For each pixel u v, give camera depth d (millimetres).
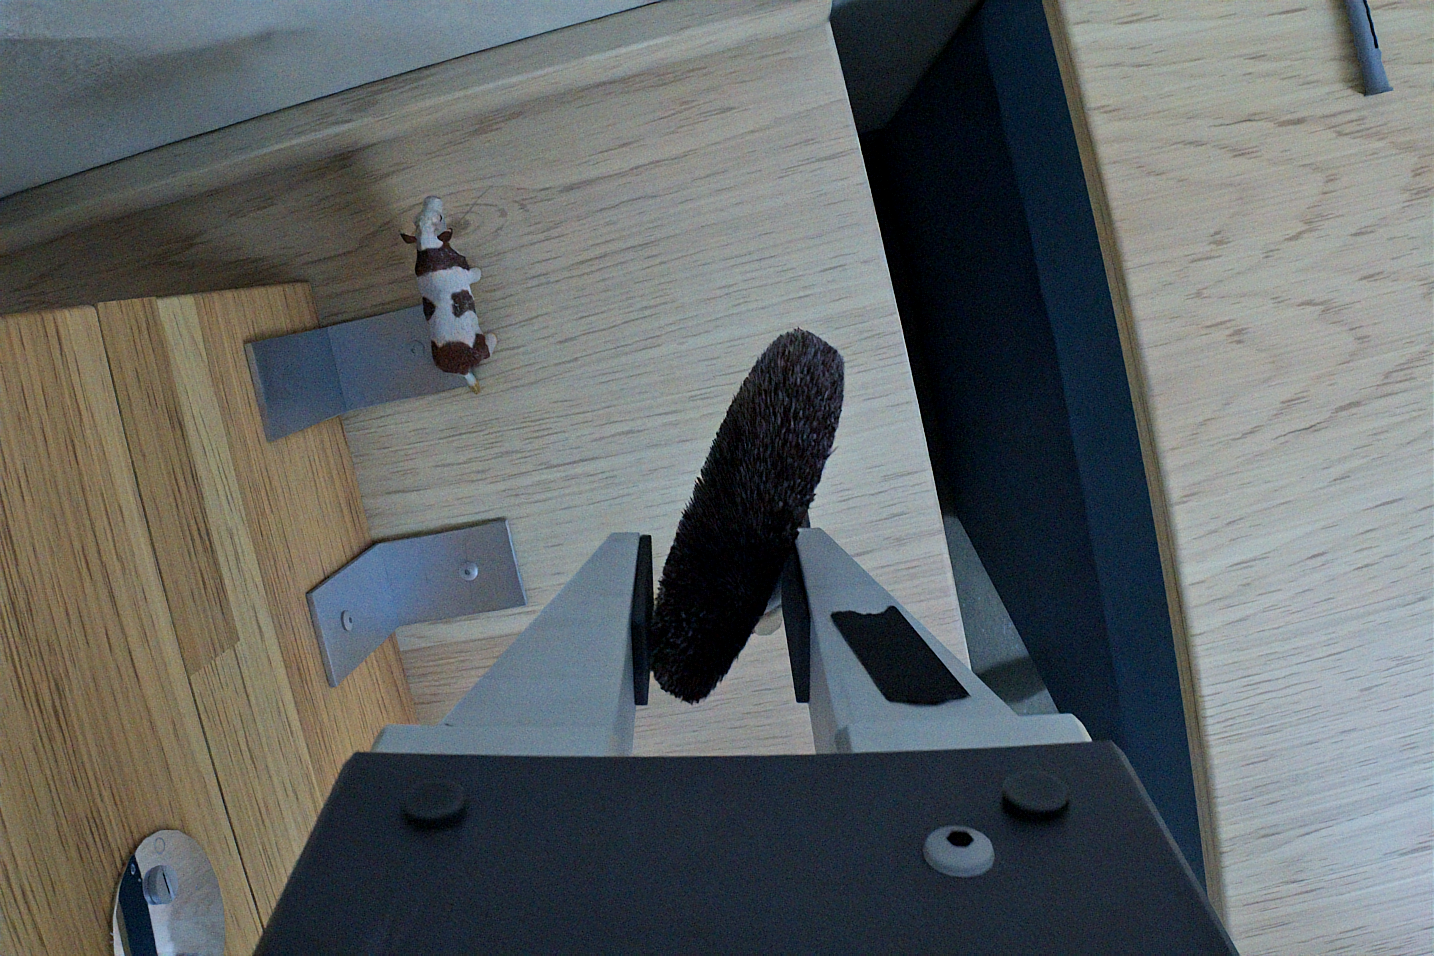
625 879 93
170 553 329
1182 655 373
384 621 455
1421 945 348
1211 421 356
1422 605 345
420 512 467
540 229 451
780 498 172
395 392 463
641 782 106
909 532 431
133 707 293
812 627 162
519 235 453
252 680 355
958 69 617
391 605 466
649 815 101
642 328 446
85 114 348
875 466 432
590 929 87
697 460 444
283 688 372
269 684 364
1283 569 354
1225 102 350
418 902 91
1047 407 578
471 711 140
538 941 86
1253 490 354
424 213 418
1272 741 356
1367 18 332
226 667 342
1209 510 358
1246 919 360
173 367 354
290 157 443
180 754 308
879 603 164
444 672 469
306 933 87
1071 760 103
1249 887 360
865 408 431
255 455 392
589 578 180
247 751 341
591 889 92
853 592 169
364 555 452
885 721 132
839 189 429
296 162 458
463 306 421
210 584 345
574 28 394
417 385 461
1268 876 358
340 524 445
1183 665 373
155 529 324
